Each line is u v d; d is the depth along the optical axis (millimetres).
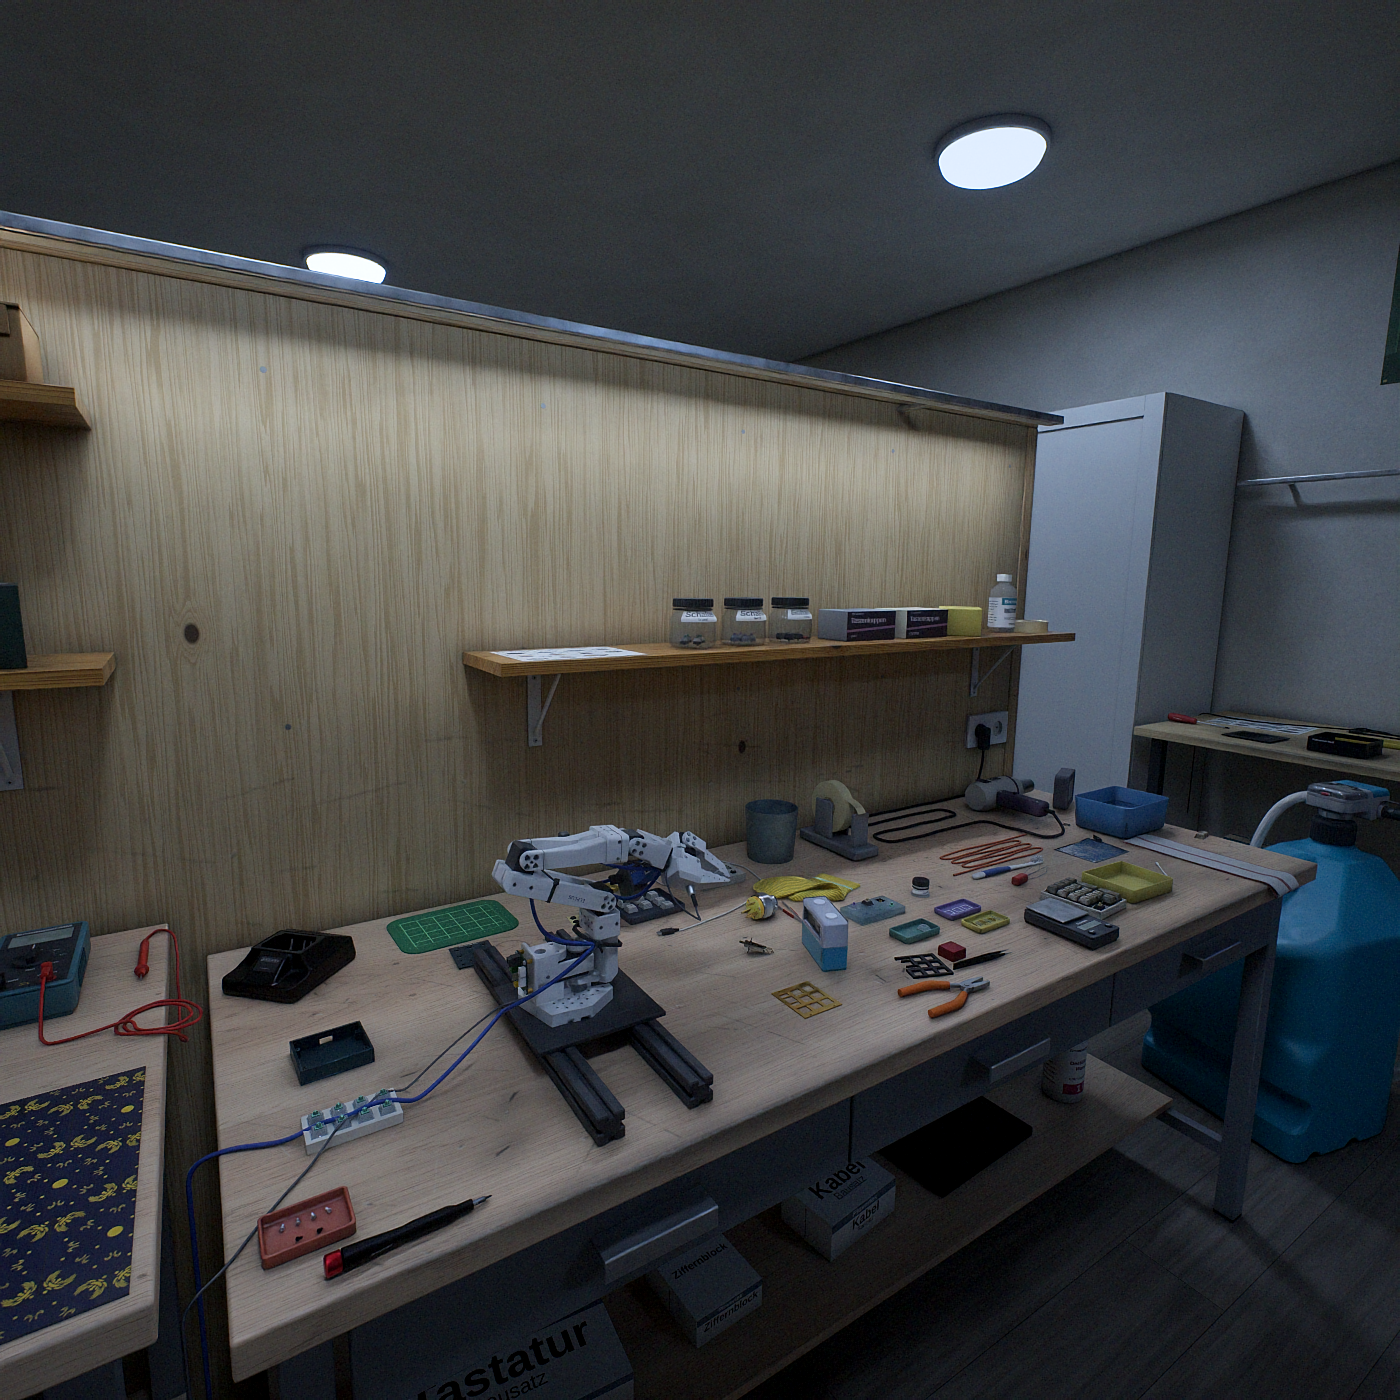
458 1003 1021
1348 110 2392
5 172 2871
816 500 1648
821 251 3488
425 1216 669
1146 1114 1756
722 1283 1270
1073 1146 1655
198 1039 1159
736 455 1526
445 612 1268
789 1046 937
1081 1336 1429
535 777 1391
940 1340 1419
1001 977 1104
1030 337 3850
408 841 1286
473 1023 977
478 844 1351
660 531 1459
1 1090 751
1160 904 1357
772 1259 1374
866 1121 974
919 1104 1028
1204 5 1961
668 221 3207
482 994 1044
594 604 1407
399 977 1085
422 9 2008
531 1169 740
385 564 1210
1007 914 1310
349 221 3243
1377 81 2252
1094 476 3036
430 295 1064
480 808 1344
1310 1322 1462
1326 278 2858
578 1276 770
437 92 2357
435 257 3607
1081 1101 1797
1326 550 2918
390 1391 680
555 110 2442
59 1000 869
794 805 1566
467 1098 838
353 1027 945
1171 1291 1522
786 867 1507
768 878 1430
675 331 4676
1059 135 2547
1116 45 2112
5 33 2118
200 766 1114
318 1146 758
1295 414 2967
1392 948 1850
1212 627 3197
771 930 1241
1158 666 3012
